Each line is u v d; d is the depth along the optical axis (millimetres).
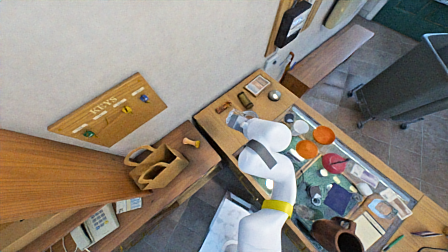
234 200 1623
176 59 605
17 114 403
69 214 524
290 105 998
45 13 308
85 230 777
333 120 1883
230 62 865
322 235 641
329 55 1714
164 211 1212
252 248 267
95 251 782
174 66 625
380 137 1765
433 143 1699
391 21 2317
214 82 912
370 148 1726
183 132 1000
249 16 691
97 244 793
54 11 314
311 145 837
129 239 988
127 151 859
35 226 465
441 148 1674
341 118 1886
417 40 2238
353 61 2200
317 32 1427
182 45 575
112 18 383
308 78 1617
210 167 902
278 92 990
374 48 2262
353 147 868
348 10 1187
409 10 2127
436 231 700
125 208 838
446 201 1488
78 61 403
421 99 1260
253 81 1067
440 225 707
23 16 294
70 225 531
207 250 791
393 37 2316
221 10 572
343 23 1770
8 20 286
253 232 279
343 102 1966
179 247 1499
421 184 1557
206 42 640
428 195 1517
